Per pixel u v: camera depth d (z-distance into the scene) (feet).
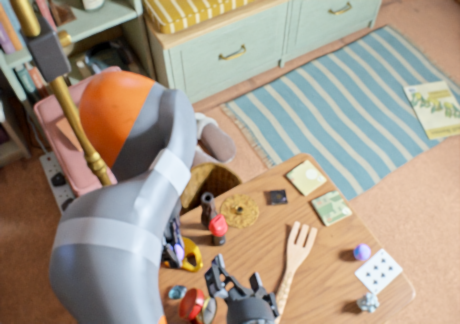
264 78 6.512
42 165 5.684
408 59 6.662
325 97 6.293
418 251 5.147
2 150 5.678
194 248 3.355
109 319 1.573
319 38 6.517
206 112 6.213
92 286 1.615
